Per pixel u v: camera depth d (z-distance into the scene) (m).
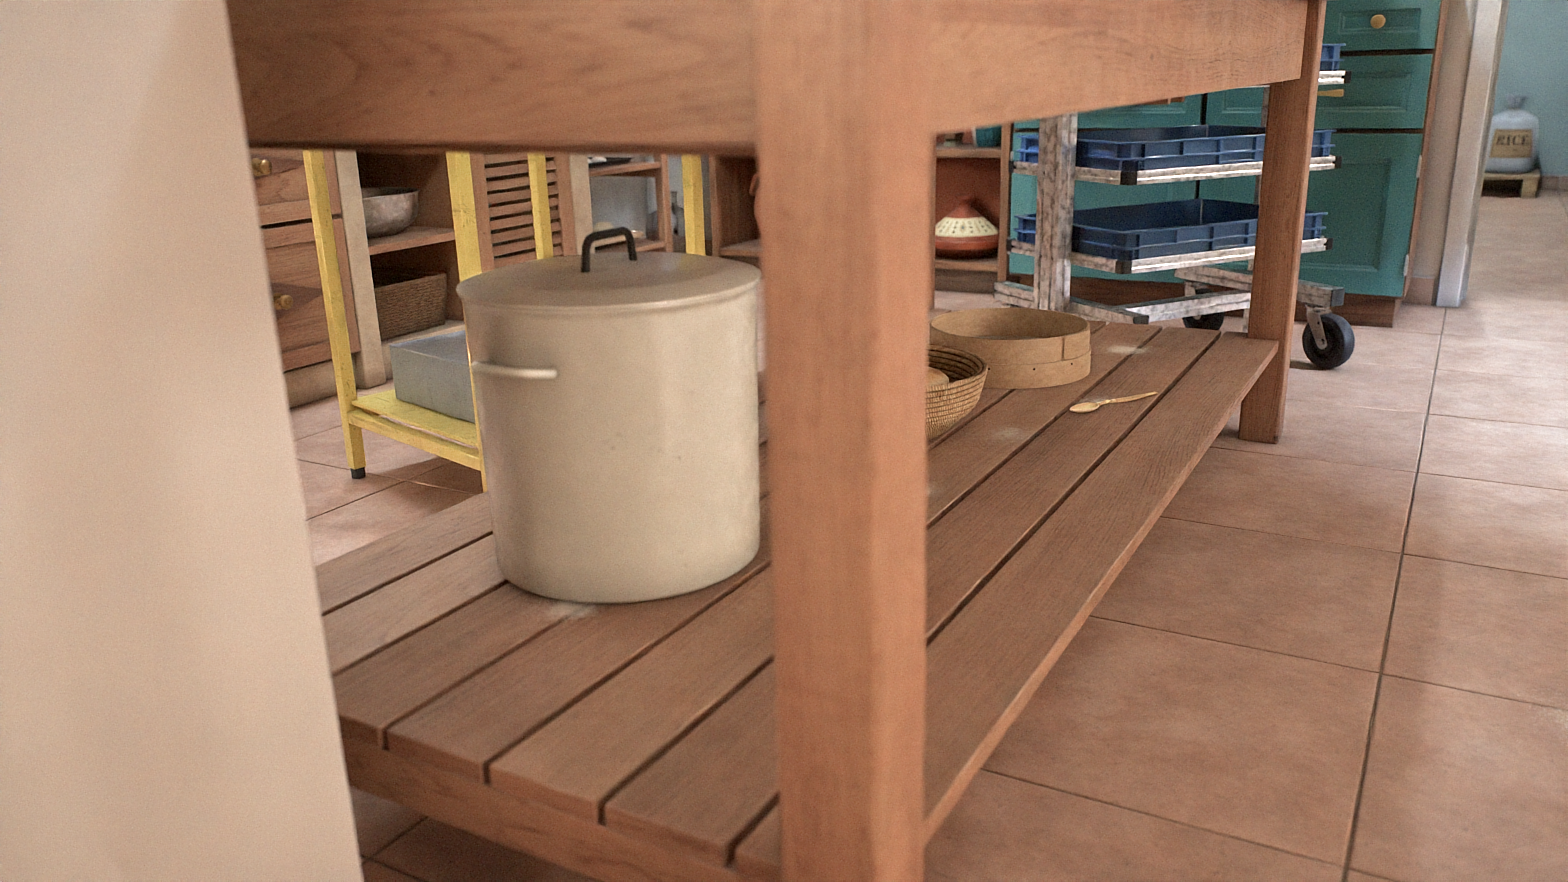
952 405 1.620
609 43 0.681
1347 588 1.638
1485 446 2.210
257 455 0.761
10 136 0.569
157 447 0.673
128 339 0.648
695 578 1.197
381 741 0.974
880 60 0.586
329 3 0.780
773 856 0.797
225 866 0.744
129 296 0.648
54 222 0.597
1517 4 5.960
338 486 2.160
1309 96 2.064
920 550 0.715
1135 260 2.503
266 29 0.815
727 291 1.137
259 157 2.502
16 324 0.576
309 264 2.651
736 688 1.026
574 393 1.110
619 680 1.034
